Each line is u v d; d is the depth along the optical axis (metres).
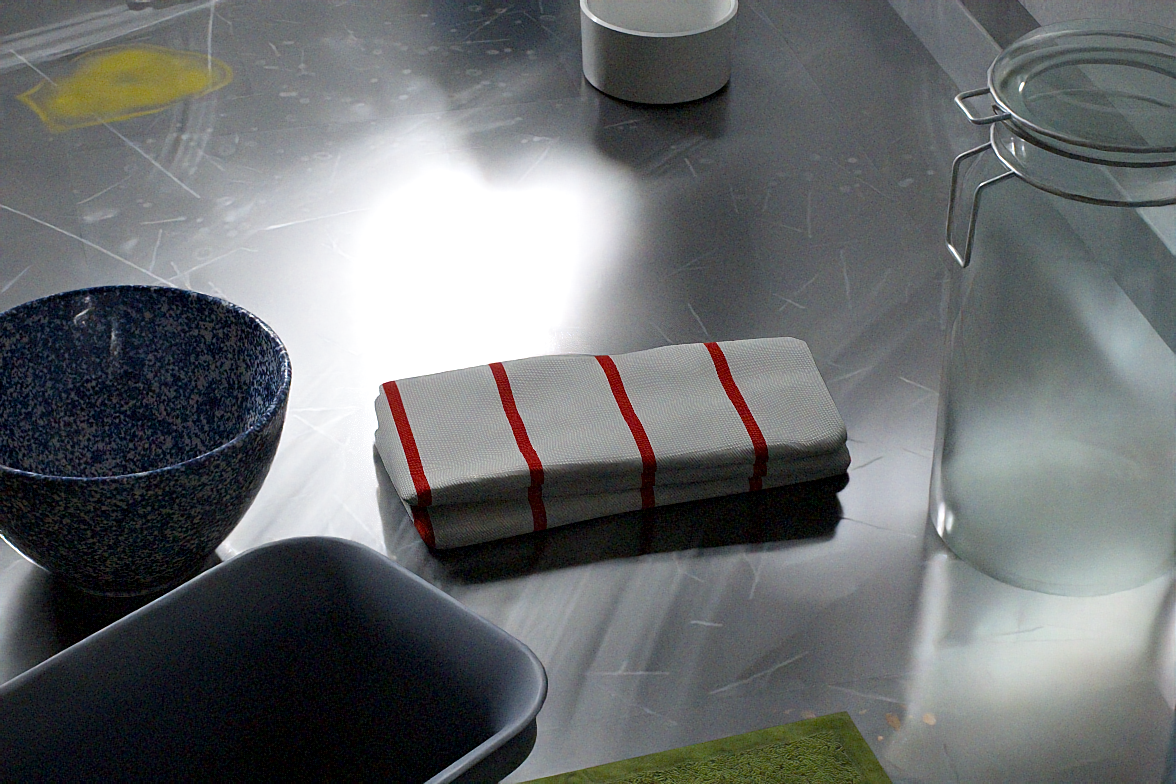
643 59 1.455
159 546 1.049
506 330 1.275
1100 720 1.039
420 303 1.295
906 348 1.265
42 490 1.018
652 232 1.356
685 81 1.465
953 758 1.019
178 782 0.876
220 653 0.875
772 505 1.157
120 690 0.848
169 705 0.864
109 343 1.143
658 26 1.534
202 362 1.139
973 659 1.070
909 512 1.154
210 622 0.871
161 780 0.870
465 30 1.551
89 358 1.142
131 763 0.858
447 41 1.539
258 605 0.883
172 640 0.861
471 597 1.101
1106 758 1.020
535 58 1.521
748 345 1.206
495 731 0.845
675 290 1.308
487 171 1.408
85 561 1.051
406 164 1.414
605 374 1.188
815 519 1.149
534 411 1.170
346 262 1.327
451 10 1.574
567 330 1.276
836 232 1.357
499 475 1.123
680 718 1.038
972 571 1.119
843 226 1.363
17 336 1.123
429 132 1.444
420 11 1.572
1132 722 1.038
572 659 1.067
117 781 0.856
